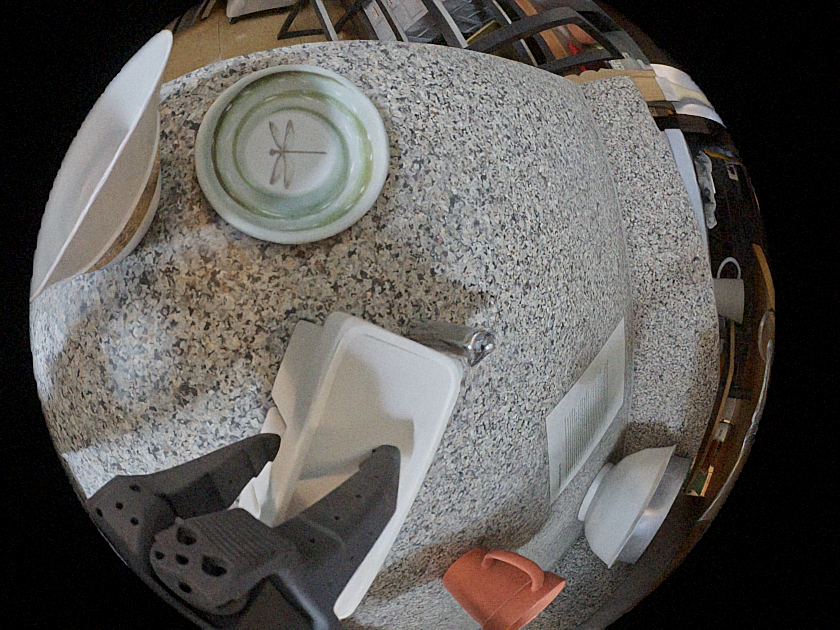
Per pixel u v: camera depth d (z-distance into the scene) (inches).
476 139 8.30
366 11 30.80
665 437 16.47
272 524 3.26
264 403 5.88
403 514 4.31
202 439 5.16
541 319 10.53
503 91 8.90
